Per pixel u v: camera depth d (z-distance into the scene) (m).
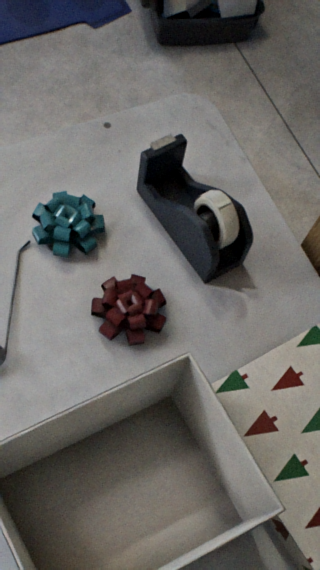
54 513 0.484
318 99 1.624
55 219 0.547
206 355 0.542
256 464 0.408
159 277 0.564
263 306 0.562
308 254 0.597
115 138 0.613
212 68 1.635
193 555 0.402
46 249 0.566
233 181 0.606
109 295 0.523
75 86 1.582
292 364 0.511
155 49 1.643
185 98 0.636
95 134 0.613
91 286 0.556
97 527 0.483
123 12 1.676
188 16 1.681
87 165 0.600
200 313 0.555
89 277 0.559
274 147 1.562
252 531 0.493
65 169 0.597
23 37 1.620
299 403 0.500
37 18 1.639
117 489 0.494
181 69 1.626
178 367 0.447
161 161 0.553
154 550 0.480
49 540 0.477
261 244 0.584
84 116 1.552
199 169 0.608
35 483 0.491
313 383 0.506
